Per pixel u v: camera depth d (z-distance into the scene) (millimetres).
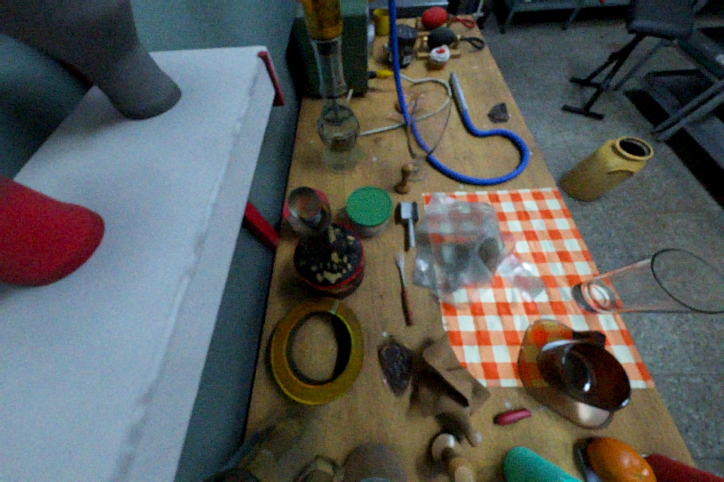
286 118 633
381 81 750
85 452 69
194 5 293
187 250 98
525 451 317
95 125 140
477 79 732
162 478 80
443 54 725
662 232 1312
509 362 379
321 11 314
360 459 301
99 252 100
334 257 316
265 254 482
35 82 149
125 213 109
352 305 433
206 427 297
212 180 116
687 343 1061
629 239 1302
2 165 134
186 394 91
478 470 323
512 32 2371
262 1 495
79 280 94
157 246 100
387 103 698
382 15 873
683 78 1713
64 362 81
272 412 364
